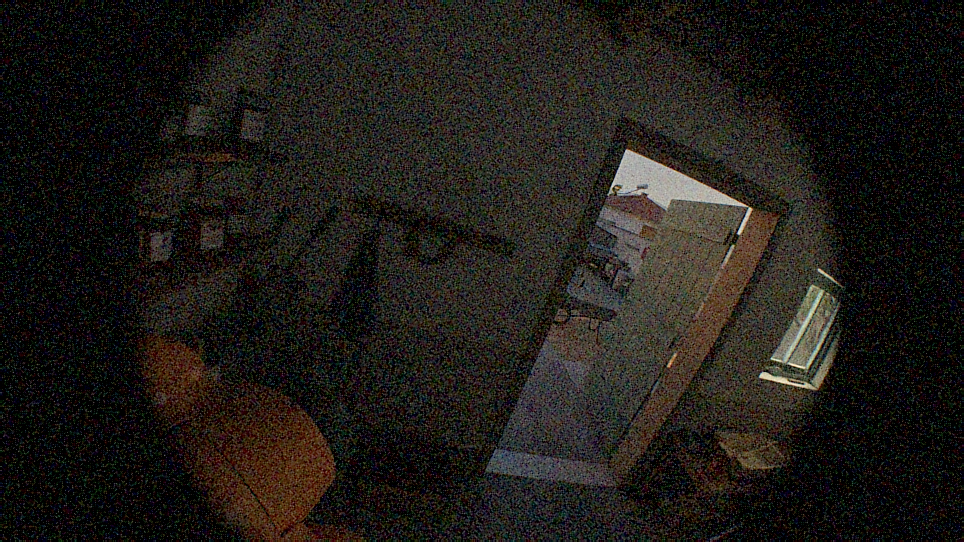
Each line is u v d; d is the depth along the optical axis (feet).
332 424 0.751
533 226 4.638
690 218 7.552
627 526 5.807
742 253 5.461
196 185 3.017
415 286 4.832
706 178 4.751
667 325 7.127
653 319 7.703
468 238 4.581
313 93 3.841
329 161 4.149
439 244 4.637
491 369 5.431
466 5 3.617
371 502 4.787
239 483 0.518
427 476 5.492
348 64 3.759
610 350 9.589
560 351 12.677
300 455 0.648
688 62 3.968
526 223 4.616
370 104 3.949
